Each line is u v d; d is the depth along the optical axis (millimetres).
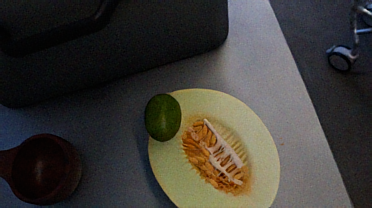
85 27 313
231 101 394
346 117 1276
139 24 397
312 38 1430
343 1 1479
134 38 421
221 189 358
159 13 387
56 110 508
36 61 411
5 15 322
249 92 470
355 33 1192
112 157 465
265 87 469
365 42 1384
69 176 408
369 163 1196
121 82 509
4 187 472
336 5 1476
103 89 509
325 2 1491
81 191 452
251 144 370
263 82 473
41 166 460
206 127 388
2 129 510
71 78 473
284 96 460
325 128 1273
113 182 450
